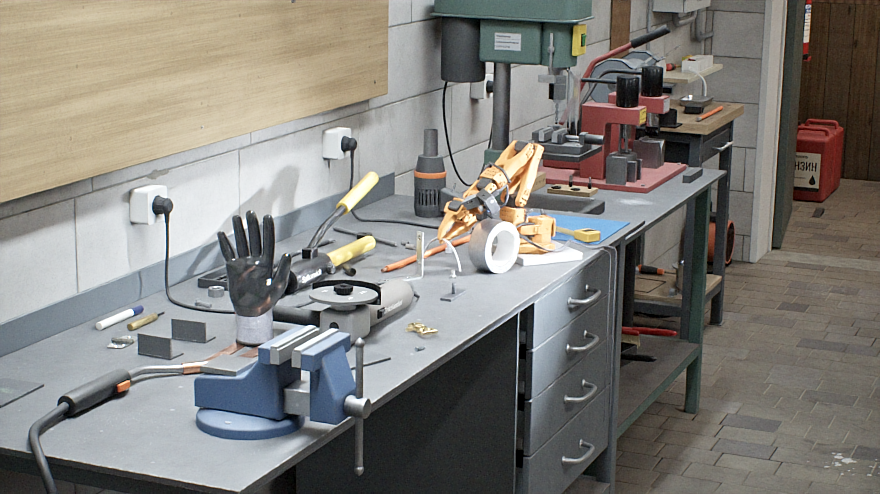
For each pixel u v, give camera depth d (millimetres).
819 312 6584
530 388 3557
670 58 6773
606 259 3967
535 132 4363
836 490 4701
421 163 4025
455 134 4711
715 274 6334
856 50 9272
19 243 2897
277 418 2492
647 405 4756
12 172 2797
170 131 3243
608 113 4854
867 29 9224
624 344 5106
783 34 7363
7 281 2877
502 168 3531
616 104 4852
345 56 3921
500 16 4324
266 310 2936
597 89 5416
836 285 7014
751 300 6746
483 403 3594
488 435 3605
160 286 3314
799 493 4671
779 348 6080
